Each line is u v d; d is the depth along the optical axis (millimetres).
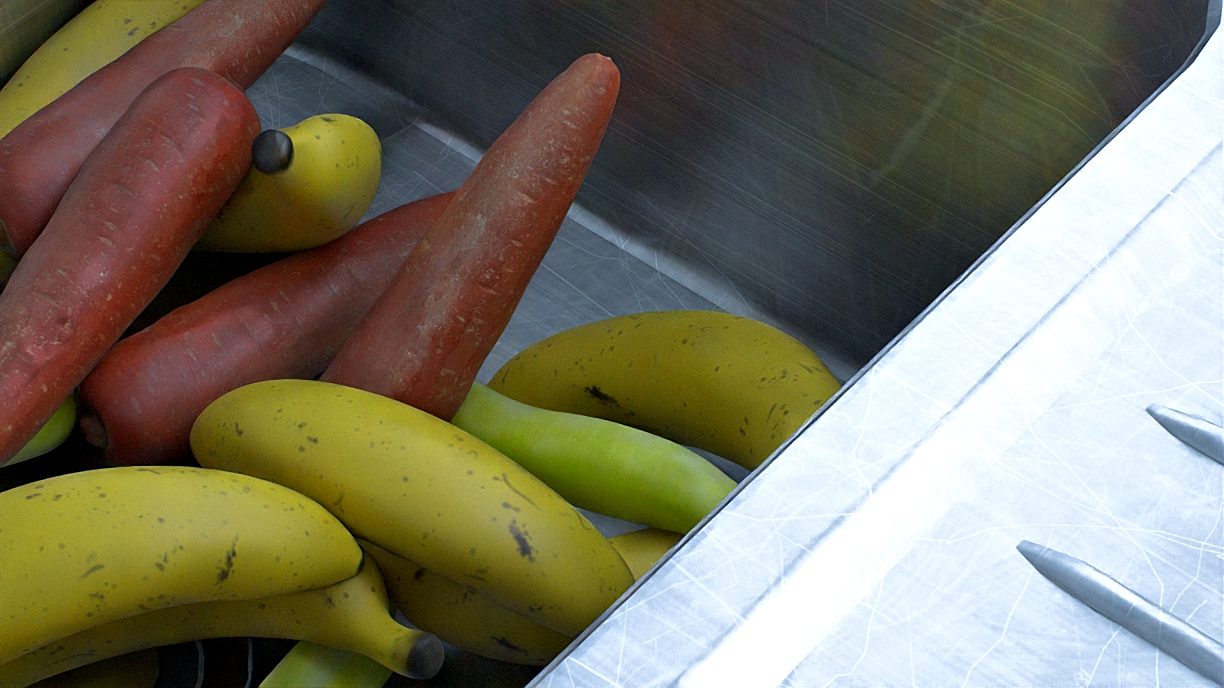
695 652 450
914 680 453
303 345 745
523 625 664
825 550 465
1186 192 530
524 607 638
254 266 803
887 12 681
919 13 673
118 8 823
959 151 691
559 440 688
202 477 630
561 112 679
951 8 664
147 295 729
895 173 712
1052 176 671
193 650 700
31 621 615
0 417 704
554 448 688
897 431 485
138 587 618
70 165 748
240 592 630
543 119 680
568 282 797
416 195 825
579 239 810
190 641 703
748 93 736
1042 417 495
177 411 723
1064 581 466
